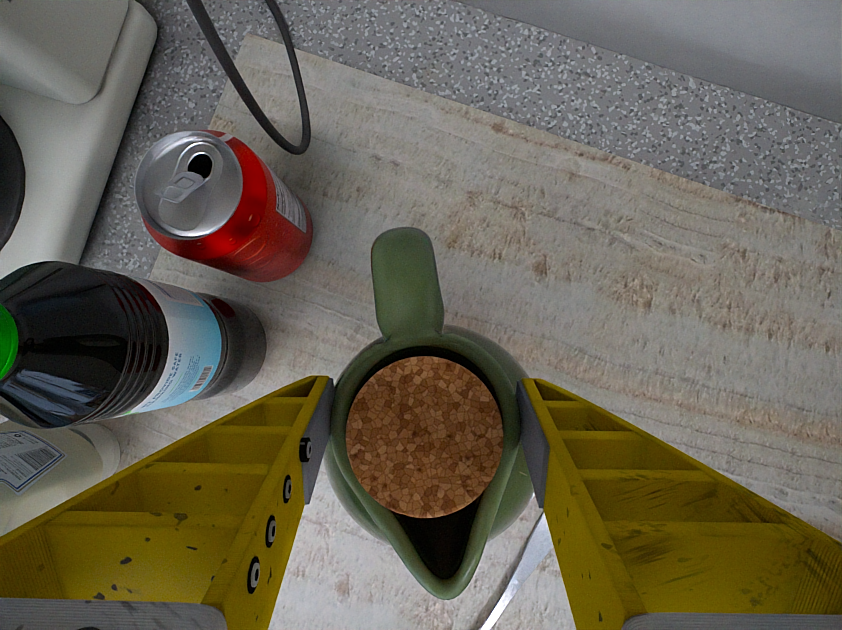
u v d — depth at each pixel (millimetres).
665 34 359
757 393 328
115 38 326
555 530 91
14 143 328
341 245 351
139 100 371
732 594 76
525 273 342
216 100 367
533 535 328
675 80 347
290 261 325
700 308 333
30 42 273
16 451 279
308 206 354
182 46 371
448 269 345
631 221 340
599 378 335
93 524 74
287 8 368
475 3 400
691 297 334
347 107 357
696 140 344
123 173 368
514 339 340
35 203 329
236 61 364
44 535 74
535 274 342
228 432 100
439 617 332
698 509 87
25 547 72
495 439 105
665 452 94
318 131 357
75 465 298
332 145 356
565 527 85
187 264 358
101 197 368
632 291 337
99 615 59
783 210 337
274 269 318
